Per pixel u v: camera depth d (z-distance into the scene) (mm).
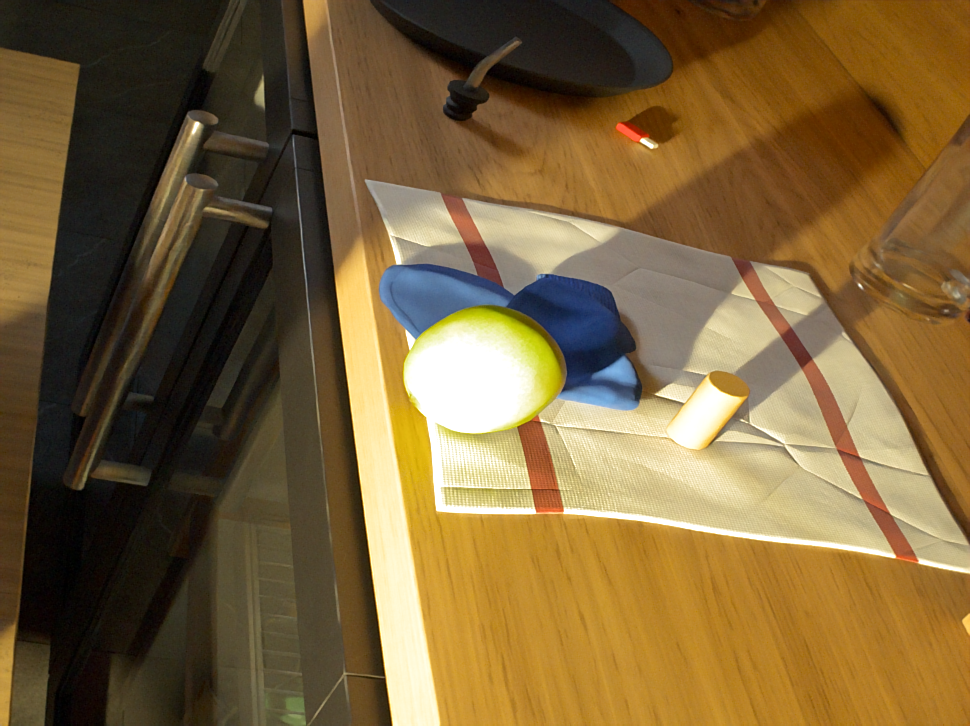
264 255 985
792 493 753
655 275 896
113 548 1218
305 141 975
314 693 635
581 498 684
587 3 1234
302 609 682
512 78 1056
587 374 761
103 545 1276
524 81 1057
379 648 625
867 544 739
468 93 963
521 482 679
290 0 1164
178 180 1041
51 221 1050
